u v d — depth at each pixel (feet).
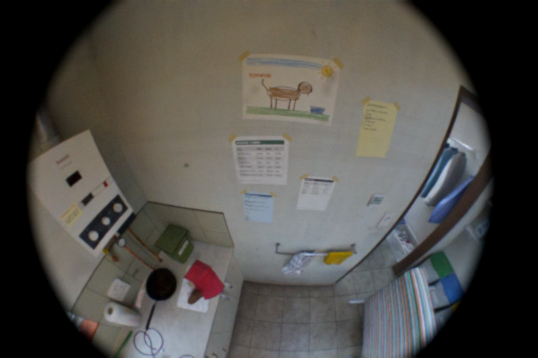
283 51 1.039
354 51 0.899
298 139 1.557
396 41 0.687
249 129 1.568
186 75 1.249
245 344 2.952
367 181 1.720
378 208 1.974
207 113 1.505
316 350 2.592
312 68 1.091
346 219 2.211
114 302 1.390
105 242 1.313
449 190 2.894
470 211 1.568
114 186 1.555
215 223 2.701
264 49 1.048
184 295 2.193
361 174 1.675
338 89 1.163
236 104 1.415
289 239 2.740
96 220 1.214
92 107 1.245
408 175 1.526
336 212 2.139
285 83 1.220
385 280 4.041
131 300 1.786
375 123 1.263
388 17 0.561
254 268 3.997
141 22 0.797
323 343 2.745
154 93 1.380
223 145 1.729
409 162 1.415
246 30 0.943
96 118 1.368
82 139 0.983
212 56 1.120
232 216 2.529
